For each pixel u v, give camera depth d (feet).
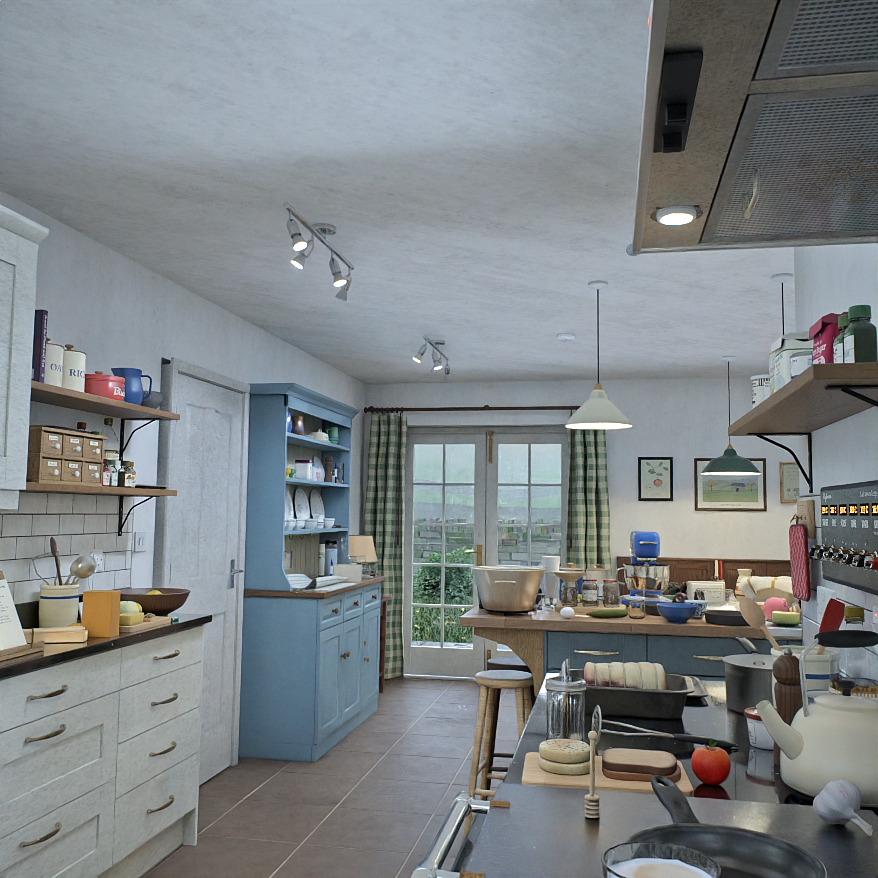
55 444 9.440
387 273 12.724
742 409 21.821
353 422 22.692
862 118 2.807
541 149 8.318
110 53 6.660
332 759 15.460
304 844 11.512
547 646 11.423
